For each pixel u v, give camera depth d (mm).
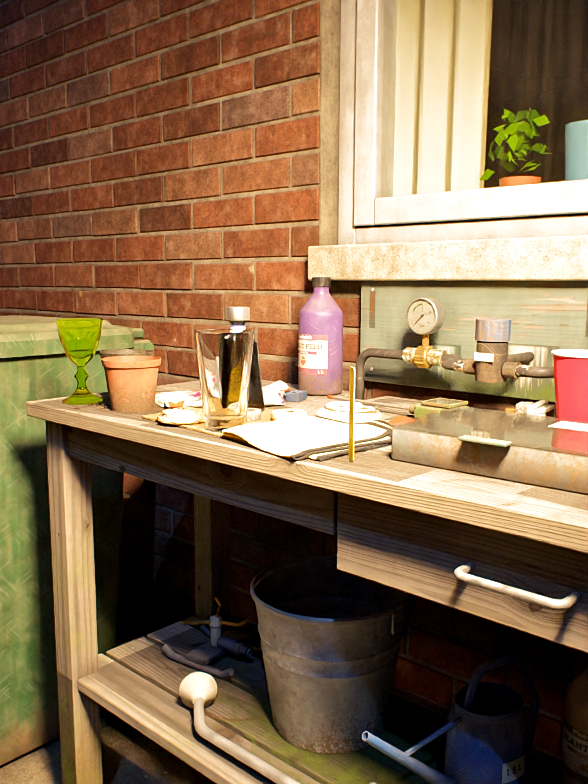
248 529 1881
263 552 1851
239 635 1620
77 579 1469
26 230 2465
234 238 1804
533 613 802
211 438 1105
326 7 1567
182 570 2085
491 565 831
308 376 1514
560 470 830
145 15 1939
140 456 1263
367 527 945
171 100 1905
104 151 2126
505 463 871
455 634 1499
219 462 1070
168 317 2014
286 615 1204
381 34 1538
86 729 1520
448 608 1499
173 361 2011
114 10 2025
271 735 1311
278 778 1154
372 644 1219
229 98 1770
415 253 1417
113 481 1793
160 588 2166
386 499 874
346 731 1249
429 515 880
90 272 2237
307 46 1588
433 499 829
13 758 1696
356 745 1264
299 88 1617
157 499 2129
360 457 988
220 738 1249
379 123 1563
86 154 2188
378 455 1000
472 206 1423
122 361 1389
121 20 2009
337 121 1628
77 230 2261
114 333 1719
